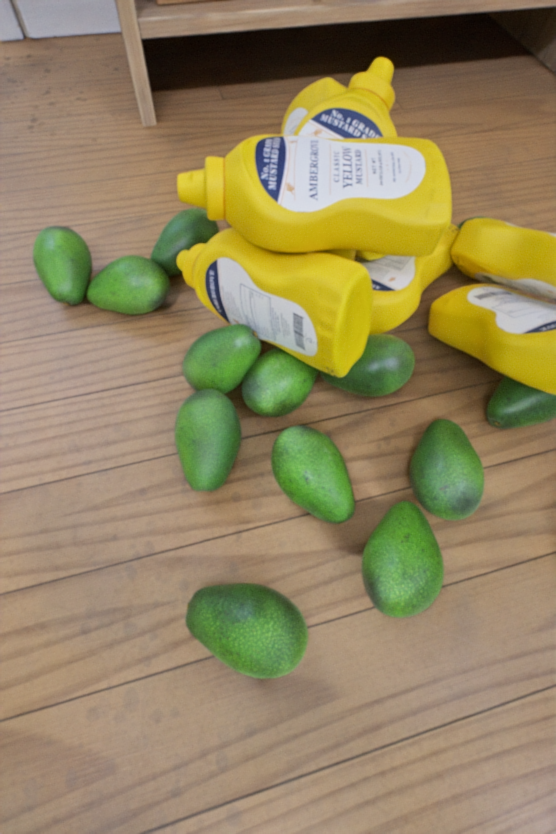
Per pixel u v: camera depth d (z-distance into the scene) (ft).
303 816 0.889
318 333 1.022
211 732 0.951
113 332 1.466
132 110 2.120
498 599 1.102
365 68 2.402
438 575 0.965
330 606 1.081
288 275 1.007
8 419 1.297
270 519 1.180
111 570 1.104
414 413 1.355
